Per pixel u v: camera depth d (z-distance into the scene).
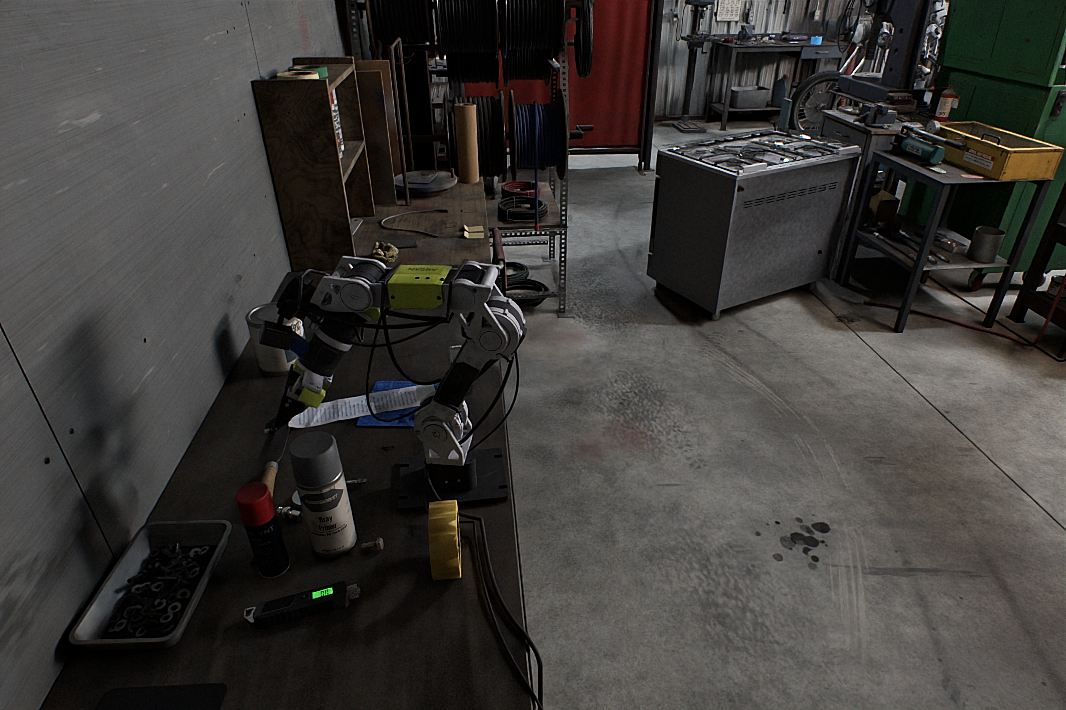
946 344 3.319
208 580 0.925
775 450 2.604
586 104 5.783
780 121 6.127
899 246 3.510
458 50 3.054
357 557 0.971
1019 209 3.482
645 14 5.454
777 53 7.833
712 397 2.925
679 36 7.626
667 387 2.995
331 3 2.725
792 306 3.695
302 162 1.771
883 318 3.565
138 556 0.955
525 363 3.182
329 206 1.840
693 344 3.332
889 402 2.884
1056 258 3.665
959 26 3.667
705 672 1.790
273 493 1.090
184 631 0.865
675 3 7.400
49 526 0.812
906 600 1.989
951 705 1.707
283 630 0.865
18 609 0.751
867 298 3.778
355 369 1.423
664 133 7.478
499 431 1.231
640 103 5.822
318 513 0.920
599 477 2.473
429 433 1.013
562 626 1.917
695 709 1.702
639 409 2.849
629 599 1.997
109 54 1.008
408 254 2.040
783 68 7.931
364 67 2.480
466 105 2.559
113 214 0.994
